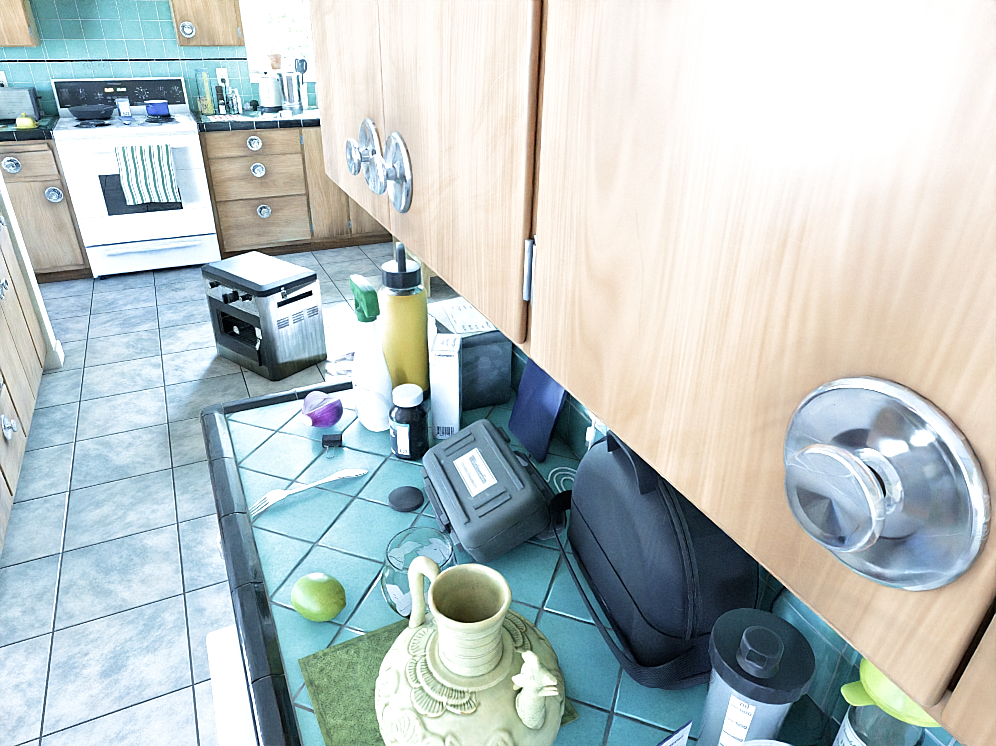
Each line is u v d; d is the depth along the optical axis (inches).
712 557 26.93
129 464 102.47
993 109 8.41
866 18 9.64
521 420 46.38
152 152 156.33
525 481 35.73
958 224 9.05
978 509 9.34
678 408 15.26
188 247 171.88
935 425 9.64
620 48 14.69
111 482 98.59
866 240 10.30
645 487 27.71
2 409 91.14
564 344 19.48
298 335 125.94
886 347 10.34
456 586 24.34
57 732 65.08
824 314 11.24
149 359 132.31
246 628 32.07
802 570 12.79
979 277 8.94
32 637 74.63
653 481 27.73
